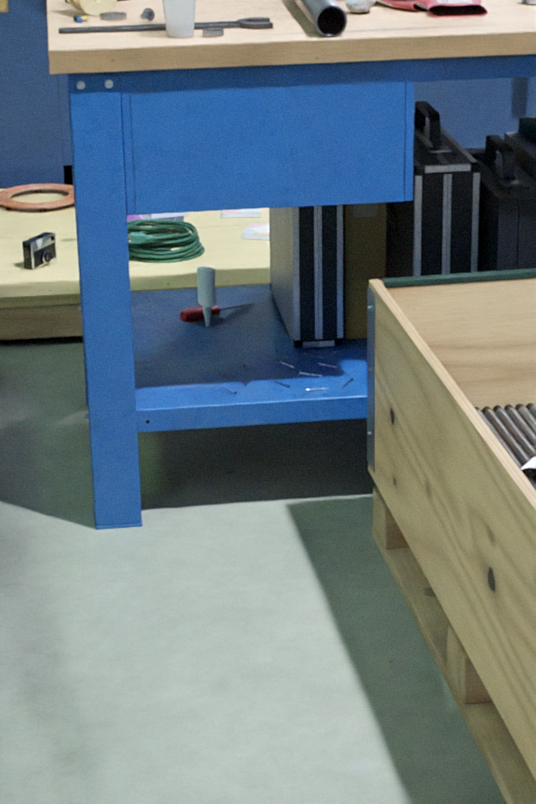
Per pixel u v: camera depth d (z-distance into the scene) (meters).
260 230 4.491
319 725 2.557
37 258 4.262
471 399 3.076
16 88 4.986
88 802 2.387
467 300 3.007
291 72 2.929
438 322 3.013
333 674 2.692
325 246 3.339
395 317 2.798
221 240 4.469
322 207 3.310
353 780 2.424
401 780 2.422
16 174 5.076
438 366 2.581
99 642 2.800
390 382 2.873
